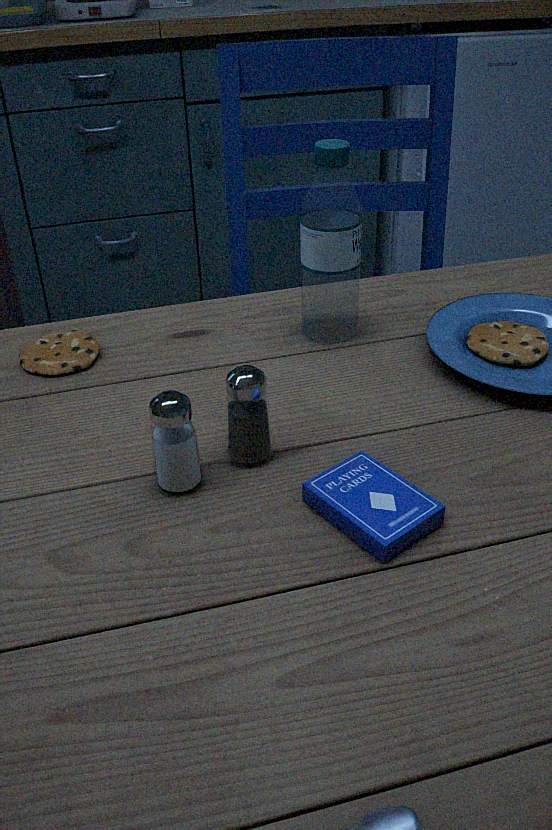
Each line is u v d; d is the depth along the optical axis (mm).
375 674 471
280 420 698
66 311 2172
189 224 2114
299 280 2298
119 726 445
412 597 522
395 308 874
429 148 1328
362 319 854
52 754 431
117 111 1897
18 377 771
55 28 1730
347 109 2036
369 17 1884
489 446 658
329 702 456
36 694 464
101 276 2138
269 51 1232
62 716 451
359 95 2022
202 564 552
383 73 1271
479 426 682
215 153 2019
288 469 639
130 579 541
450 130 1307
